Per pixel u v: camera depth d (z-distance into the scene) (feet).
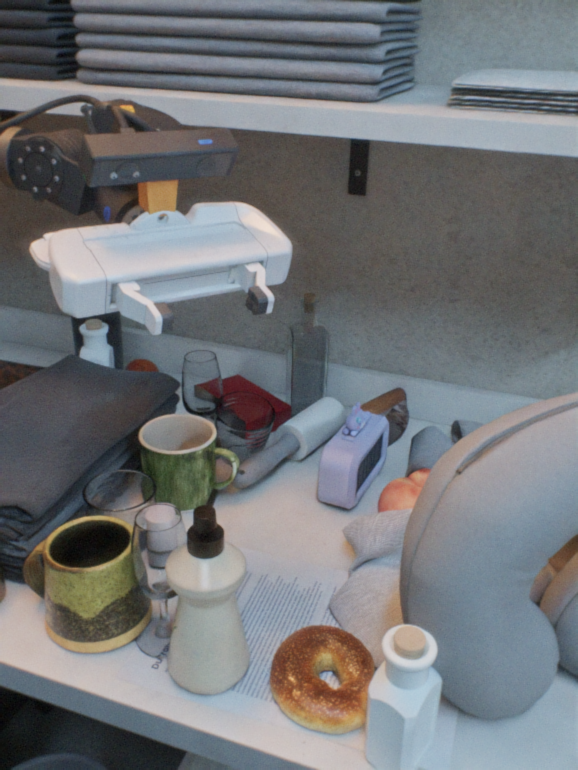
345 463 2.916
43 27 2.749
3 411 3.046
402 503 2.699
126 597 2.315
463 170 3.230
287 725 2.123
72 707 2.267
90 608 2.267
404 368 3.699
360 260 3.551
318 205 3.512
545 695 2.241
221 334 3.979
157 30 2.574
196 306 3.962
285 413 3.572
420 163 3.279
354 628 2.401
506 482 1.745
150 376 3.327
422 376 3.684
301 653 2.231
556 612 2.213
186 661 2.151
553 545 1.799
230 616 2.137
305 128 2.385
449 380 3.644
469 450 1.830
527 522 1.740
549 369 3.454
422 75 3.132
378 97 2.481
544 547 1.783
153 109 2.185
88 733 5.517
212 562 2.051
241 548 2.805
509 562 1.774
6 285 4.341
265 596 2.582
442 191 3.295
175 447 3.162
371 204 3.425
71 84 2.763
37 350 4.325
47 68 2.805
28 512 2.485
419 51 2.923
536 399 3.509
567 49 2.918
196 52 2.585
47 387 3.245
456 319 3.508
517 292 3.362
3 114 3.866
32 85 2.697
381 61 2.435
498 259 3.331
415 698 1.868
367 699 2.147
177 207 3.765
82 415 3.047
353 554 2.793
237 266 2.076
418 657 1.852
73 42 2.865
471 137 2.228
